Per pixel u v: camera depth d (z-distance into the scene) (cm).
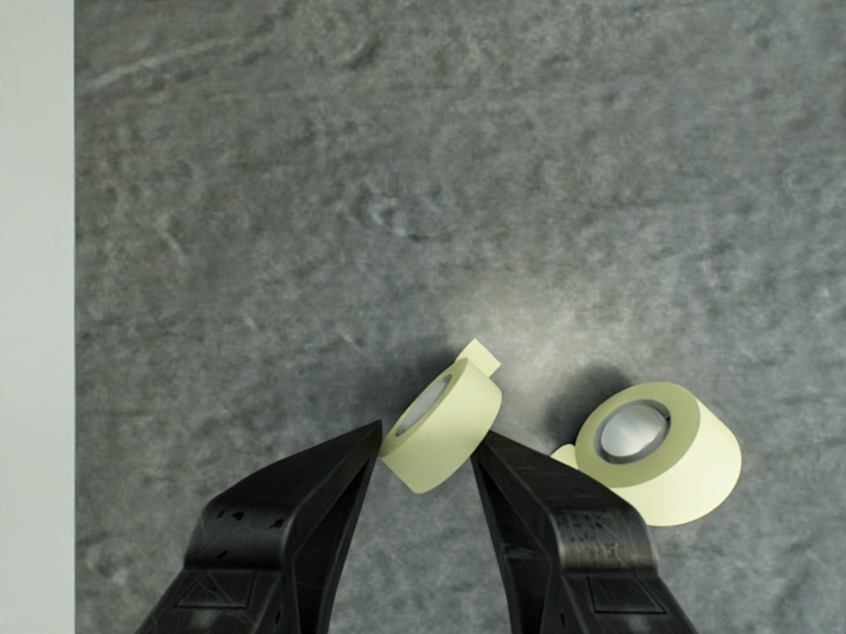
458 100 16.2
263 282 16.2
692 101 15.9
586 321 15.8
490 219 16.0
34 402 14.7
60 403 15.7
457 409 10.7
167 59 16.6
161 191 16.5
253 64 16.5
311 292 16.2
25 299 14.5
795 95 15.8
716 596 15.3
